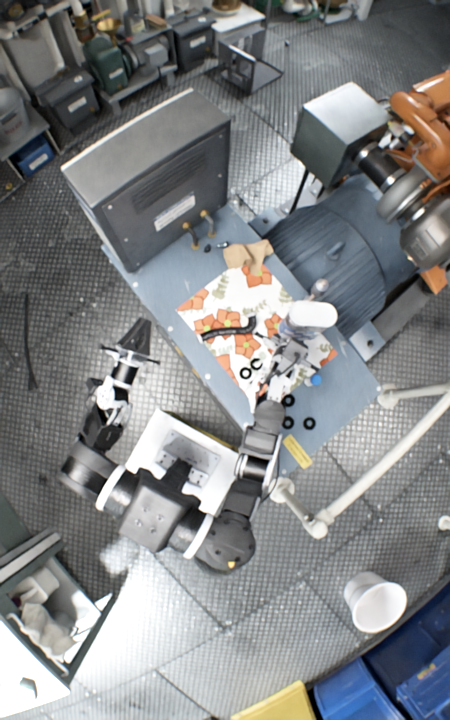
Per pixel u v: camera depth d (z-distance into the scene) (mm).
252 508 800
